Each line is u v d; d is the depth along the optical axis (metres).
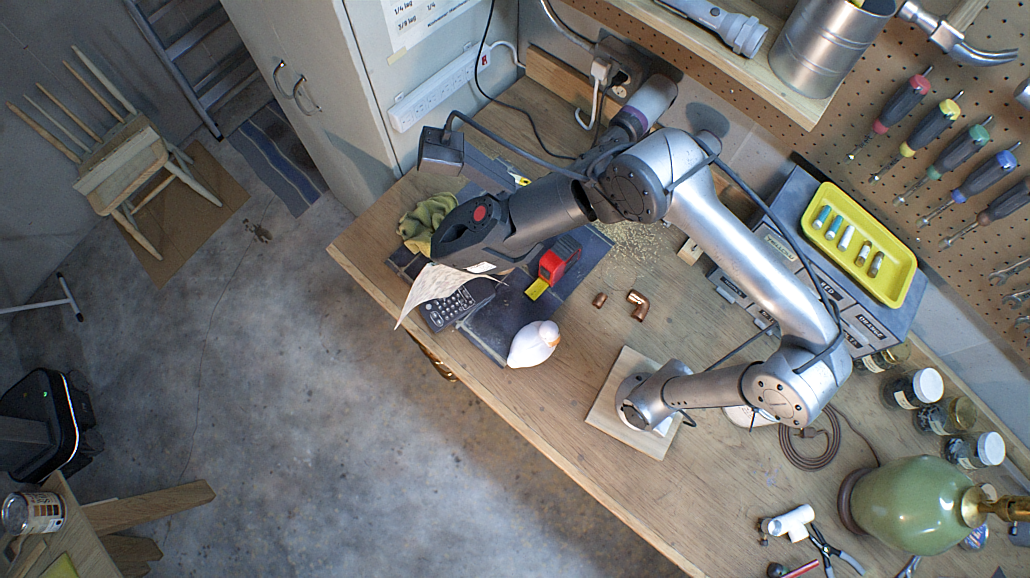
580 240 0.936
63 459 1.412
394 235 0.944
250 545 1.521
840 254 0.656
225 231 1.960
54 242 1.828
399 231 0.931
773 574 0.698
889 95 0.511
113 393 1.702
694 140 0.382
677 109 0.871
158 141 1.596
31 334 1.786
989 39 0.364
